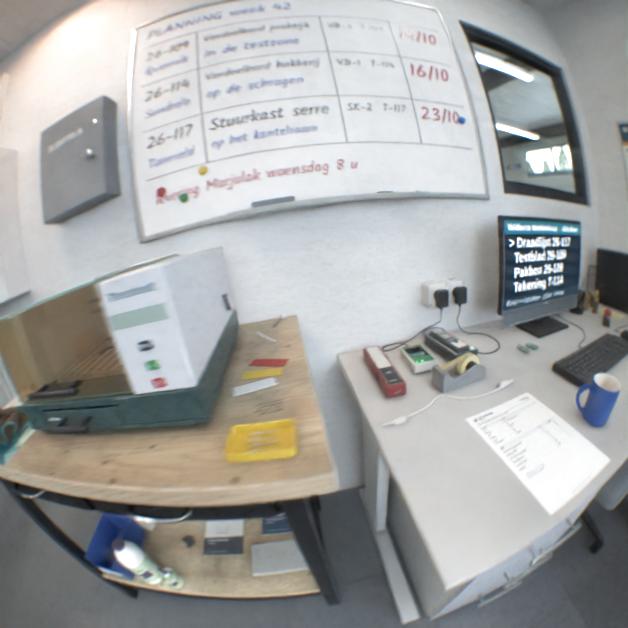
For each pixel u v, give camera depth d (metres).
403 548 0.778
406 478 0.425
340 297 0.881
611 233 0.835
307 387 0.472
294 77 0.618
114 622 0.436
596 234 0.929
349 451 1.103
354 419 1.046
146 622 0.492
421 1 0.499
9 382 0.799
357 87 0.648
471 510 0.325
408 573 0.716
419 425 0.548
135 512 0.364
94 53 0.436
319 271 0.846
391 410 0.616
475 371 0.634
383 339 0.948
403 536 0.774
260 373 0.539
